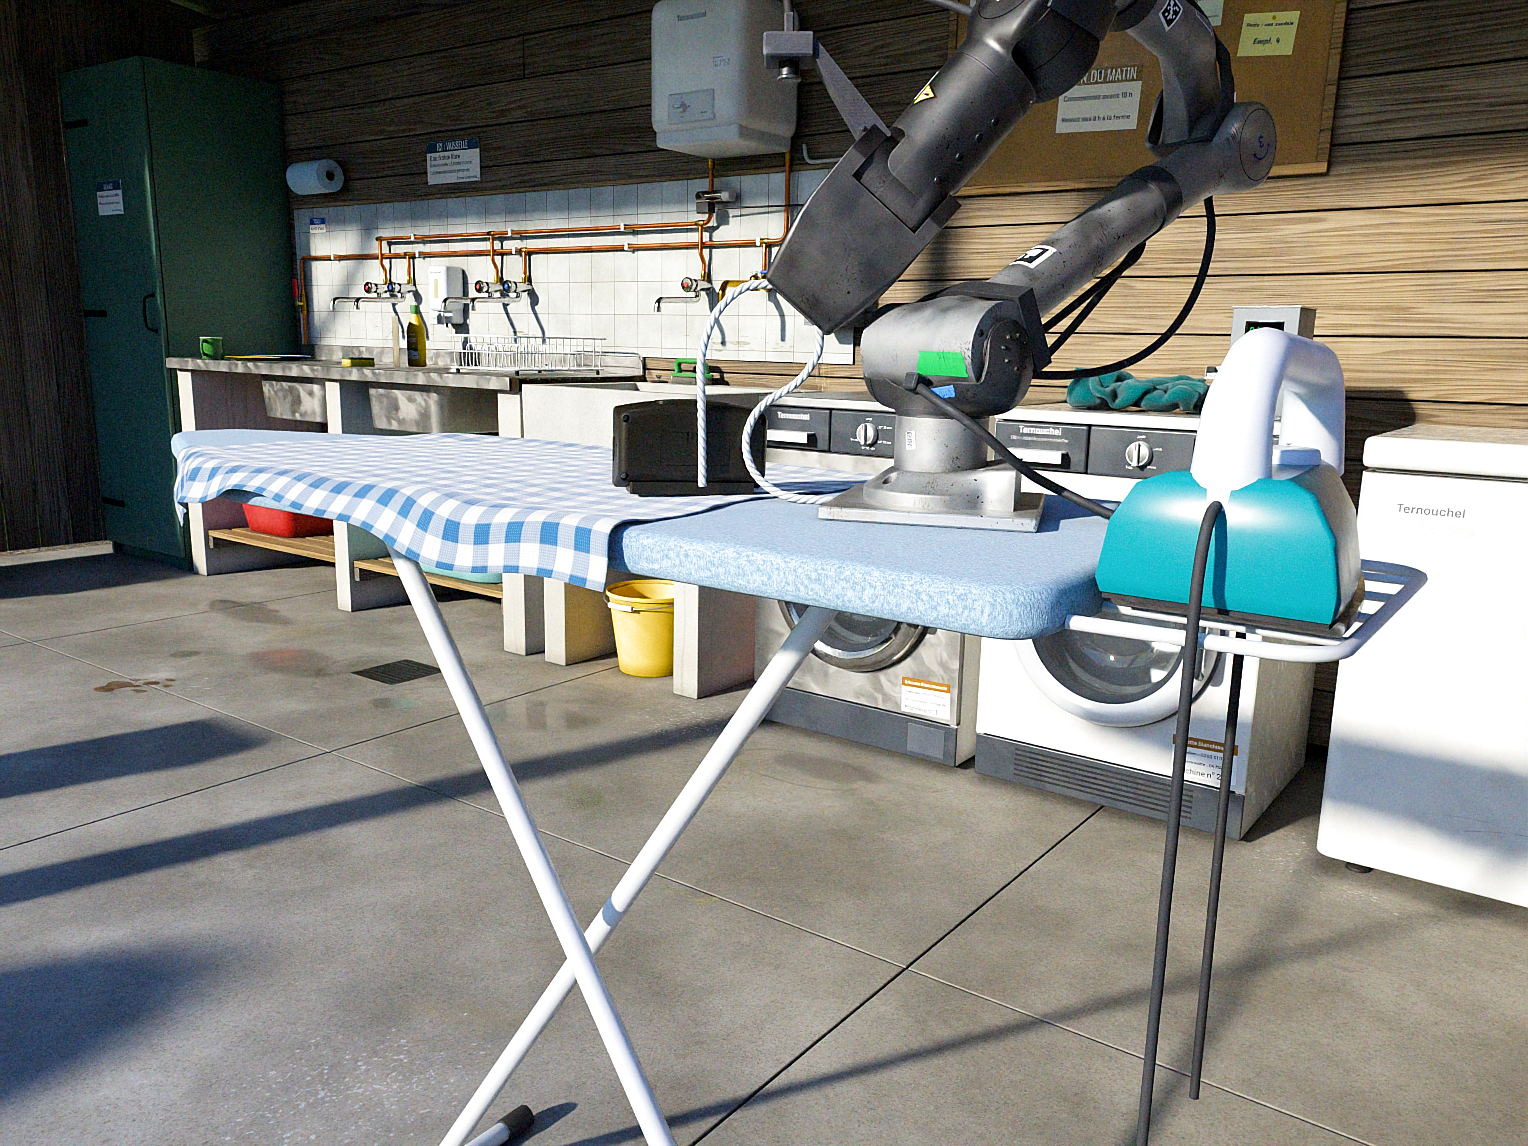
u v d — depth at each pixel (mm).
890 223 795
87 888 2119
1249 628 596
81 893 2100
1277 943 2017
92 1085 1574
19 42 4726
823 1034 1719
